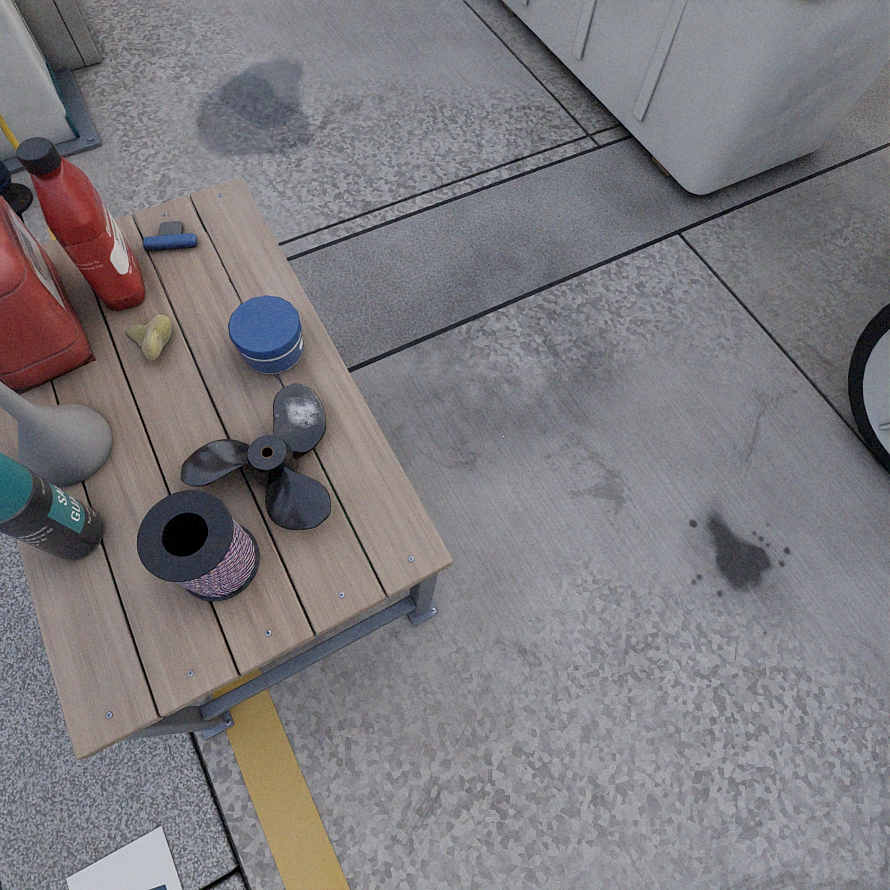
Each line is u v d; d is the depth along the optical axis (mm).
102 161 1546
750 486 1245
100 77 1689
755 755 1027
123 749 982
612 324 1404
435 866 936
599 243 1509
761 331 1419
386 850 942
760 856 962
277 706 1023
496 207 1543
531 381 1326
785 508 1228
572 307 1419
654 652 1093
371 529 714
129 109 1636
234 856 933
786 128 1460
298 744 1000
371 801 970
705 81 1355
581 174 1612
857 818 992
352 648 1070
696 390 1339
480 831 960
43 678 1020
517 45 1846
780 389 1352
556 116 1710
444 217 1519
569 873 941
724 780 1008
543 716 1038
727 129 1371
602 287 1450
